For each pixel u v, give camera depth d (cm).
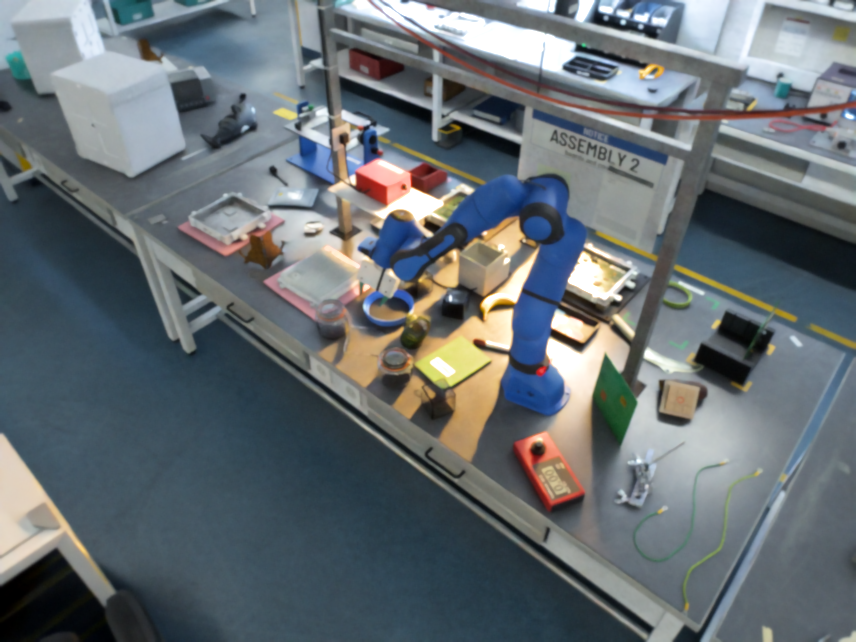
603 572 169.9
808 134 333.7
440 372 206.7
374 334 221.6
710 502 172.0
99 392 312.9
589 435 189.1
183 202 285.2
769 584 154.7
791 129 338.0
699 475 178.4
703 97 368.1
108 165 308.0
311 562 247.8
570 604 235.1
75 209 436.0
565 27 152.9
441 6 174.4
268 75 609.0
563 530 166.6
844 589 153.4
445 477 276.7
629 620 214.5
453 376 205.3
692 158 148.1
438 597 237.4
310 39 626.8
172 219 275.1
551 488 170.9
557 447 186.0
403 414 195.4
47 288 372.8
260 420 300.1
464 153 492.5
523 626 229.3
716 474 178.6
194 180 299.4
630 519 168.5
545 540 183.4
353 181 249.0
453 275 245.8
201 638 226.2
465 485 194.2
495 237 264.4
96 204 303.3
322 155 314.8
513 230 268.1
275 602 236.1
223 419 300.5
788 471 277.4
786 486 249.4
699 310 230.3
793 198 413.7
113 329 346.6
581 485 176.4
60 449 287.4
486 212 161.6
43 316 354.5
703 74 136.8
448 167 476.3
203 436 293.2
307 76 606.6
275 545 253.1
